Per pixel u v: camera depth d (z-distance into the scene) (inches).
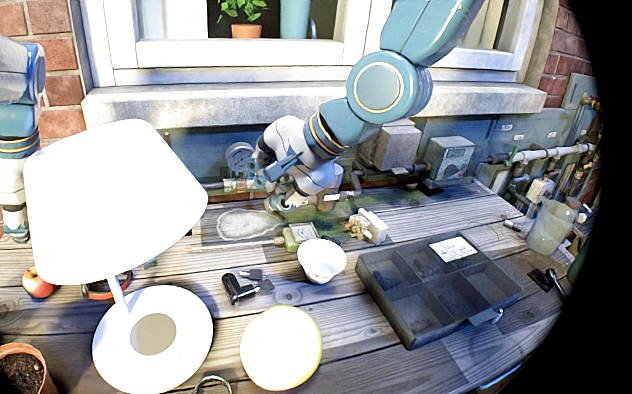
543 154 34.93
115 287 17.01
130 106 23.53
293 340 14.42
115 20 23.39
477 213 30.02
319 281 21.35
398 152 27.54
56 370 15.25
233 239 26.15
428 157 31.57
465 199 32.48
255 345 14.55
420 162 33.83
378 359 17.02
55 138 25.07
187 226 11.26
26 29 20.62
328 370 16.49
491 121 33.35
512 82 35.34
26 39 21.02
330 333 18.66
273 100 25.77
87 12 23.02
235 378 16.01
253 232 27.01
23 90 10.37
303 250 22.53
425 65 10.80
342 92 26.88
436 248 23.06
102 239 9.56
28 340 16.62
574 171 43.48
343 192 26.16
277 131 14.60
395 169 28.04
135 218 10.06
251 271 22.76
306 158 13.71
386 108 10.57
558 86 34.36
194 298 20.00
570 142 39.39
